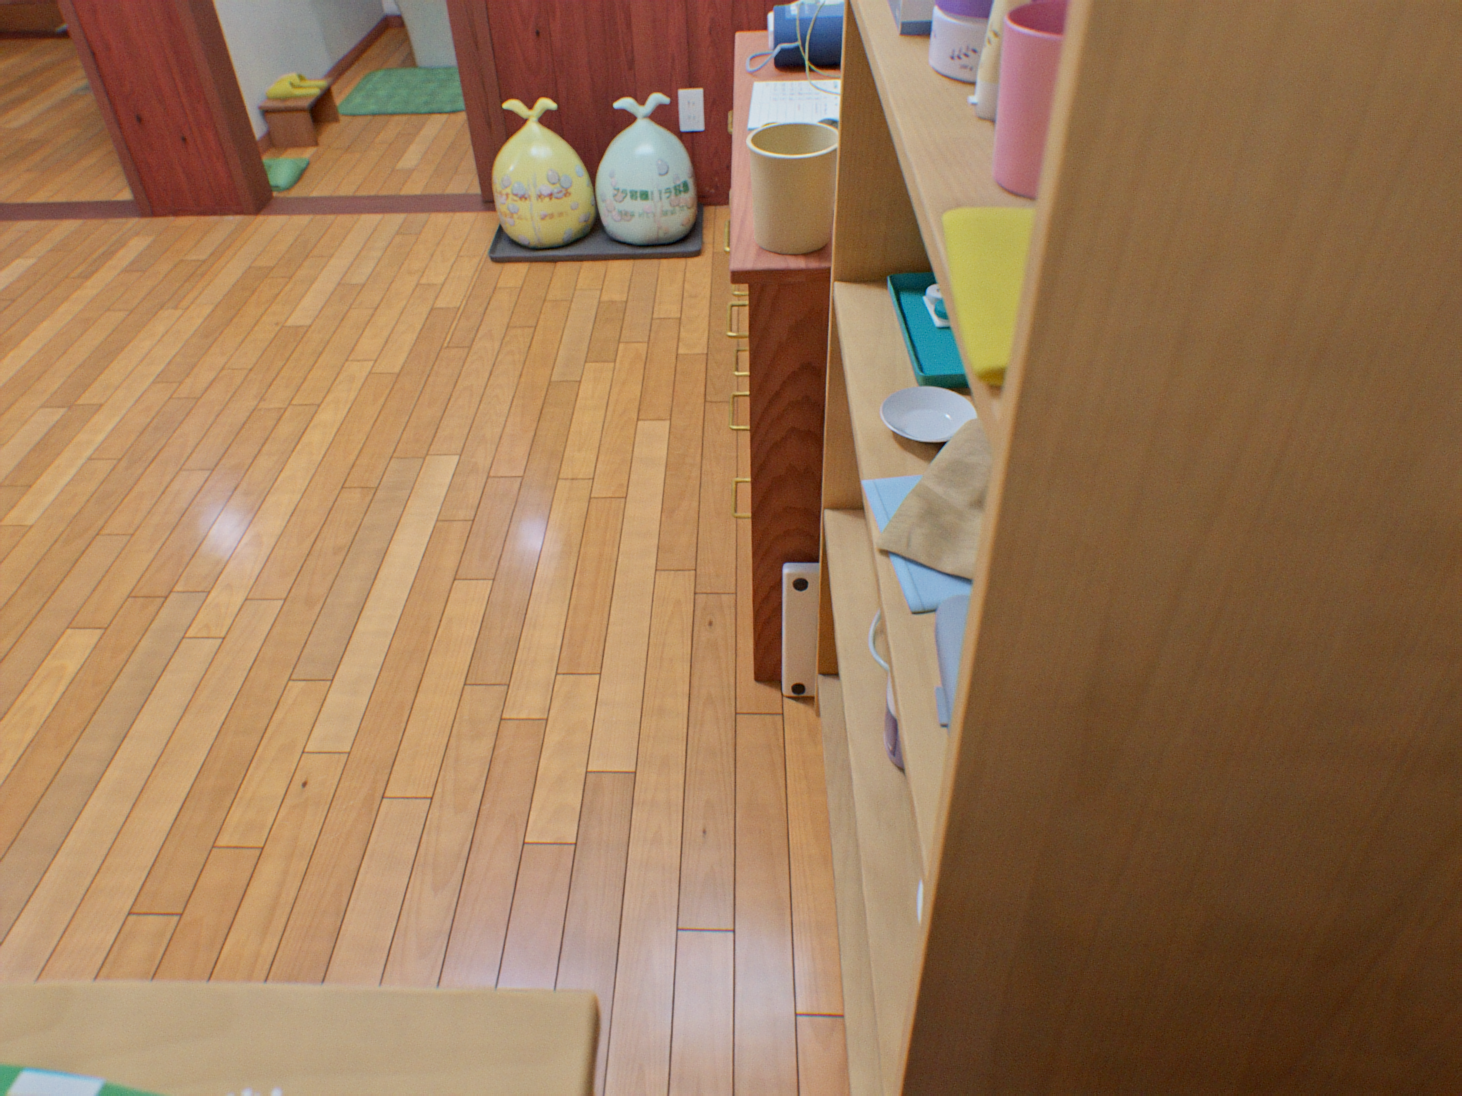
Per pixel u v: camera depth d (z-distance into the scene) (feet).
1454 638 1.365
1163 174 1.015
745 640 5.695
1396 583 1.314
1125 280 1.084
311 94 12.153
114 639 5.966
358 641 5.849
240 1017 1.487
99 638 5.978
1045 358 1.144
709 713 5.311
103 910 4.628
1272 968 1.872
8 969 4.450
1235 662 1.413
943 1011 2.036
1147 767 1.557
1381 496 1.234
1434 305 1.084
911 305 3.594
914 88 2.309
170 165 10.494
